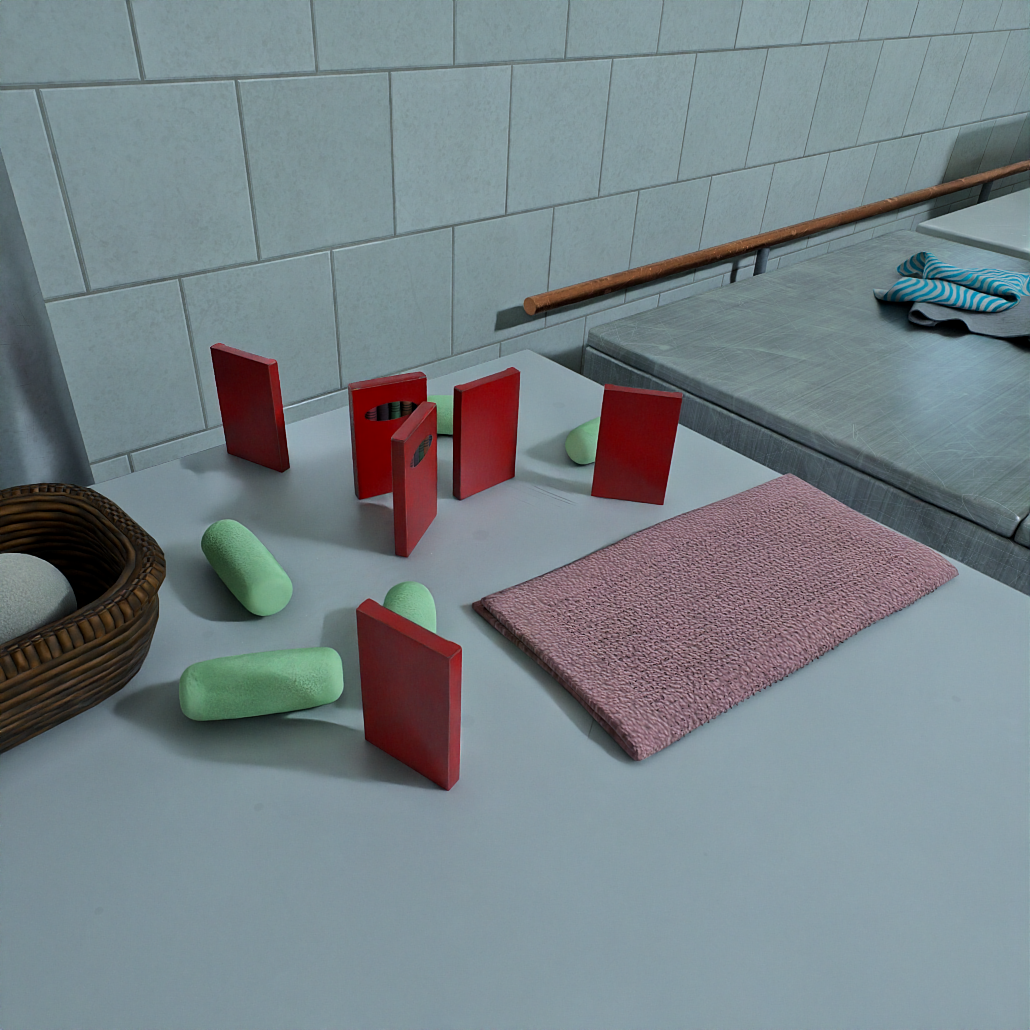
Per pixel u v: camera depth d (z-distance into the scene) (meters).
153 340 0.755
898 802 0.439
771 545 0.605
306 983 0.349
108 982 0.347
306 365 0.873
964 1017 0.353
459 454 0.625
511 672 0.501
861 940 0.377
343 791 0.426
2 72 0.599
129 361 0.749
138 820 0.408
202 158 0.713
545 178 0.976
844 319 1.011
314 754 0.444
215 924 0.368
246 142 0.731
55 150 0.641
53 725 0.443
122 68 0.646
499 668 0.503
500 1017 0.342
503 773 0.440
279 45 0.714
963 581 0.597
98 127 0.653
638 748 0.448
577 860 0.401
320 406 0.909
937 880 0.403
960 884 0.402
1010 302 1.028
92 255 0.690
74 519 0.502
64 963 0.352
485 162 0.909
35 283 0.588
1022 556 0.676
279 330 0.834
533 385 0.822
